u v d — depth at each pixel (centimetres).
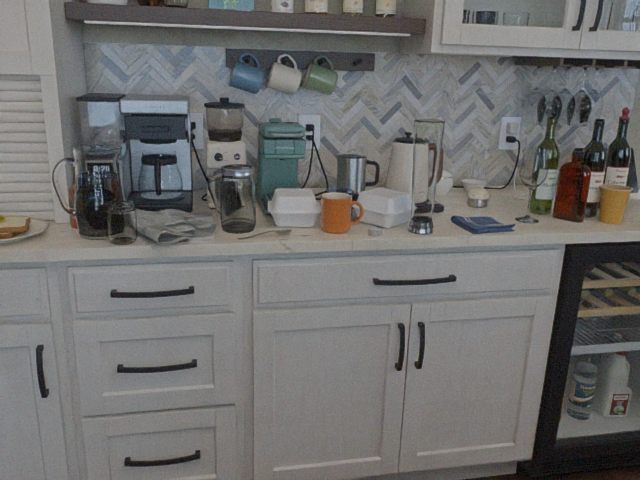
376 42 205.9
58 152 156.5
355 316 164.5
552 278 174.4
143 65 192.5
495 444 188.9
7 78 151.2
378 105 211.8
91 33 187.5
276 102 204.4
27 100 153.6
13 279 143.1
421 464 184.3
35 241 146.1
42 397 150.8
